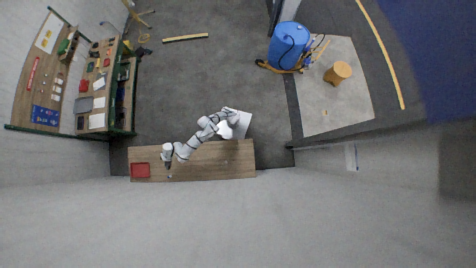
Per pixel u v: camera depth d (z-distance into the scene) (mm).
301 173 1988
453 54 207
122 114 2776
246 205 924
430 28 245
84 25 2049
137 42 3224
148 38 3221
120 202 1009
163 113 3016
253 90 3053
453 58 211
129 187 1626
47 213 585
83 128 2058
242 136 2248
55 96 1687
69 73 1955
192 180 2011
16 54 934
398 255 260
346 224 519
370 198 732
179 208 914
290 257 383
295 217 672
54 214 598
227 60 3132
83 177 2192
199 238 539
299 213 713
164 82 3090
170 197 1193
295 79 3077
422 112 548
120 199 1093
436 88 291
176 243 496
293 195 1041
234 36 3202
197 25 3250
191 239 530
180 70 3116
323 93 3042
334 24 3254
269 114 2998
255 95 3042
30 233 326
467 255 98
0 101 838
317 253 379
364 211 595
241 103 3025
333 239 436
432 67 287
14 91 1035
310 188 1173
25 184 1143
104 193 1271
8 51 786
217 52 3156
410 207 495
